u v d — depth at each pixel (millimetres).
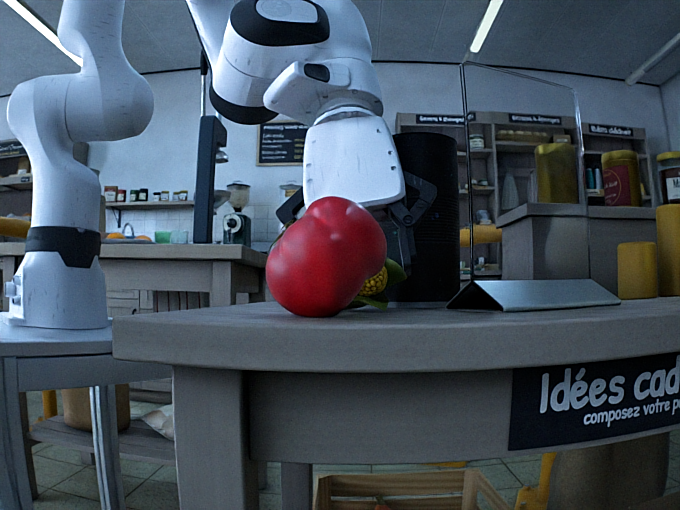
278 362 284
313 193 492
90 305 652
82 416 1511
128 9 2880
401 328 282
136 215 3813
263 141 3802
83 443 1386
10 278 1407
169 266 1397
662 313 274
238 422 311
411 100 3789
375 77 540
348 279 337
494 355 277
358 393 322
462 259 3610
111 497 847
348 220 341
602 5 2634
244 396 318
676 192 732
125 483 1677
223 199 1682
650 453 933
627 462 939
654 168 3623
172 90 3909
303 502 769
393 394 321
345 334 284
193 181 3815
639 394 309
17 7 2334
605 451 958
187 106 3885
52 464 1727
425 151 571
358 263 340
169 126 3876
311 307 352
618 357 272
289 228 350
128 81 674
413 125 3511
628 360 312
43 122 642
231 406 312
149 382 3064
